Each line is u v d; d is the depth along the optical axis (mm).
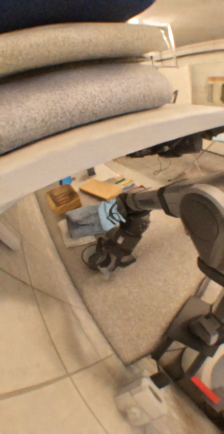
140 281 466
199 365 227
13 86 102
